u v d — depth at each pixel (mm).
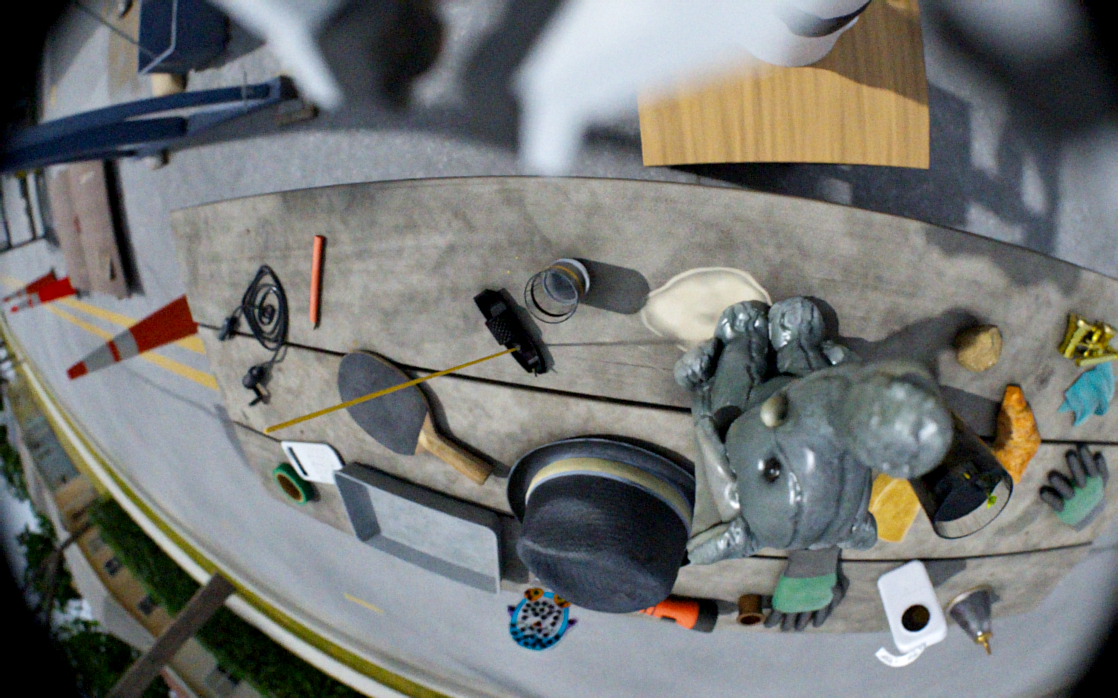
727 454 243
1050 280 255
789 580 466
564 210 365
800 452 182
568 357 426
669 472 455
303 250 457
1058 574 376
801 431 181
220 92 892
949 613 450
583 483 435
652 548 390
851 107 381
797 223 319
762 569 494
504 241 390
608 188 347
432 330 455
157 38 977
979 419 334
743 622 504
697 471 304
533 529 411
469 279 416
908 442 100
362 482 557
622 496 421
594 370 425
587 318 403
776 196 316
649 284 374
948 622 474
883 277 314
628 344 404
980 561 406
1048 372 287
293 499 698
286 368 560
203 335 607
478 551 613
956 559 418
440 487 571
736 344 328
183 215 499
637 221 353
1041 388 296
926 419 97
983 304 291
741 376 300
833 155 411
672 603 538
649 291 377
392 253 426
